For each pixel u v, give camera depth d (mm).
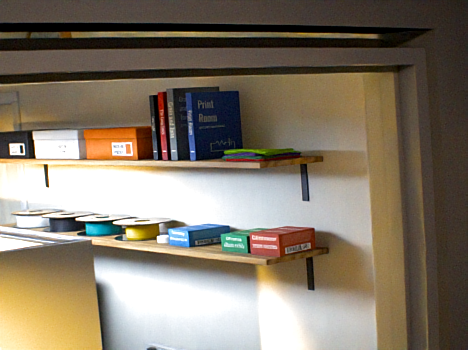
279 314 3214
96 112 3827
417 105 1582
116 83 3710
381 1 1521
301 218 3091
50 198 4145
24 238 2968
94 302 2758
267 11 1368
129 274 3795
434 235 1619
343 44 1623
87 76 1224
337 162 2955
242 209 3284
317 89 2978
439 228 1649
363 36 2822
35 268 2637
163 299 3657
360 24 1490
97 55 1192
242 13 1338
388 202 1634
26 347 2623
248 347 3344
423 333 1625
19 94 4234
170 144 3162
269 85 3124
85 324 2741
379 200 1663
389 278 1666
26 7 1127
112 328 3927
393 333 1673
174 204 3542
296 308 3153
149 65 1242
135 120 3651
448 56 1632
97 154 3463
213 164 2976
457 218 1658
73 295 2714
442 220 1643
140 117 3627
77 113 3923
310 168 3038
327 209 3006
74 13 1169
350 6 1475
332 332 3049
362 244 2920
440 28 1617
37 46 1259
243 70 1388
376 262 1683
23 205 4289
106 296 3928
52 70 1152
